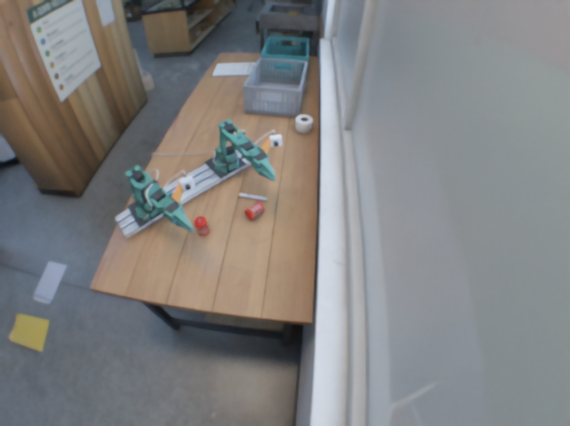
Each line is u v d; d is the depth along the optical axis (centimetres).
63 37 153.0
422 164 252.0
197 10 429.7
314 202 114.4
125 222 102.4
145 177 82.3
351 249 73.4
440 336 157.7
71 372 133.0
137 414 125.1
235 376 143.3
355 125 101.5
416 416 113.1
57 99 167.4
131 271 93.0
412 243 199.0
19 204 208.4
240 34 449.8
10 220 196.9
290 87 169.7
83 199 213.9
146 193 76.6
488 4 451.3
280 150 132.8
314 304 105.0
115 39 218.4
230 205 112.1
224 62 193.9
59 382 127.7
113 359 142.1
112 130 248.8
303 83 151.0
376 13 67.9
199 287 91.2
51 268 173.2
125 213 104.8
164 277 92.6
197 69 357.1
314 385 57.2
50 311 154.2
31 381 123.4
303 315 87.0
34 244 184.3
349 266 73.6
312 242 103.2
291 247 101.7
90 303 161.4
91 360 139.7
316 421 52.4
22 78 127.8
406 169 246.3
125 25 226.5
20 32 111.5
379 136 273.7
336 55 149.2
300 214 110.6
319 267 75.0
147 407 128.3
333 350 62.0
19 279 164.7
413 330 160.7
